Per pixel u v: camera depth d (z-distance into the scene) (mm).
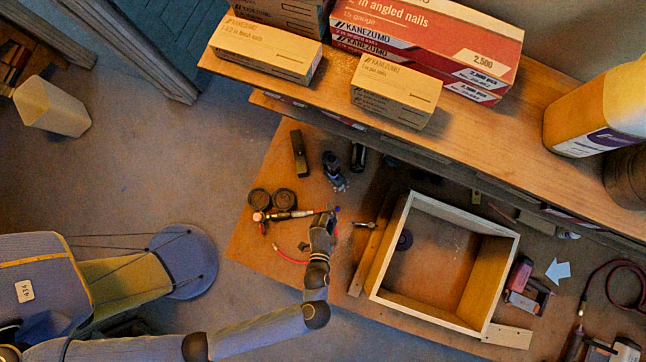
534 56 516
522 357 1129
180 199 2246
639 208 446
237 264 2148
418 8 456
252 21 571
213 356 834
